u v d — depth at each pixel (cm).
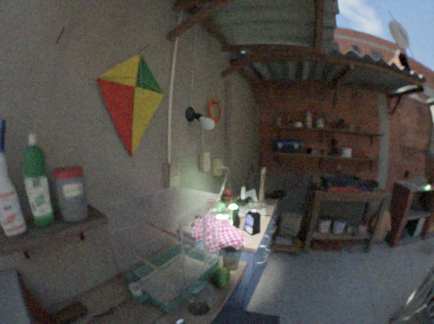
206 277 56.6
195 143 104.9
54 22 15.7
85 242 40.3
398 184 136.4
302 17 69.7
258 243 75.5
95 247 43.9
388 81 106.5
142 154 67.5
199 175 111.3
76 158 40.1
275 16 77.5
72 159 38.7
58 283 22.6
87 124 42.9
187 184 99.5
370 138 168.9
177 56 80.1
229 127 141.1
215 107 126.3
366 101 164.9
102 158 49.9
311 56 113.7
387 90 141.3
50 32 16.8
